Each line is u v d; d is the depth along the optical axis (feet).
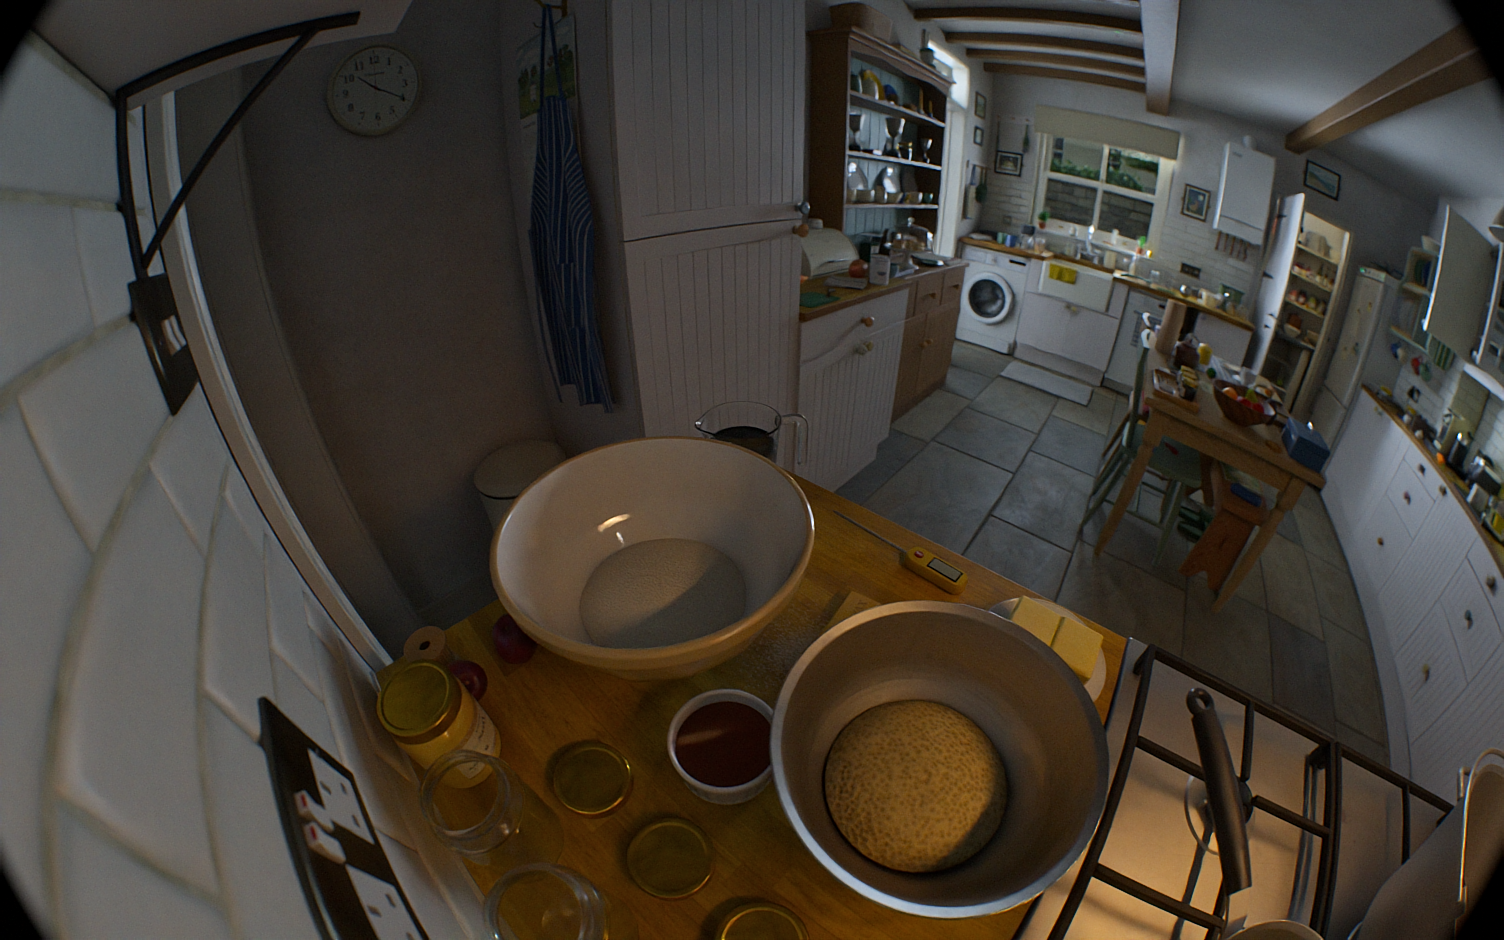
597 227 3.080
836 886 0.905
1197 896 0.651
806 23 5.204
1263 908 0.504
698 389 4.051
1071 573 5.612
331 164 2.484
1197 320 8.246
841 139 5.950
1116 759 1.095
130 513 0.311
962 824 0.901
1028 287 10.996
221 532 0.628
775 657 1.494
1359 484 4.898
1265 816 0.745
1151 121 7.838
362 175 2.726
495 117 3.320
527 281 4.192
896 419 9.014
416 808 0.894
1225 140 6.623
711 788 1.007
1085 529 6.322
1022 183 11.214
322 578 1.220
